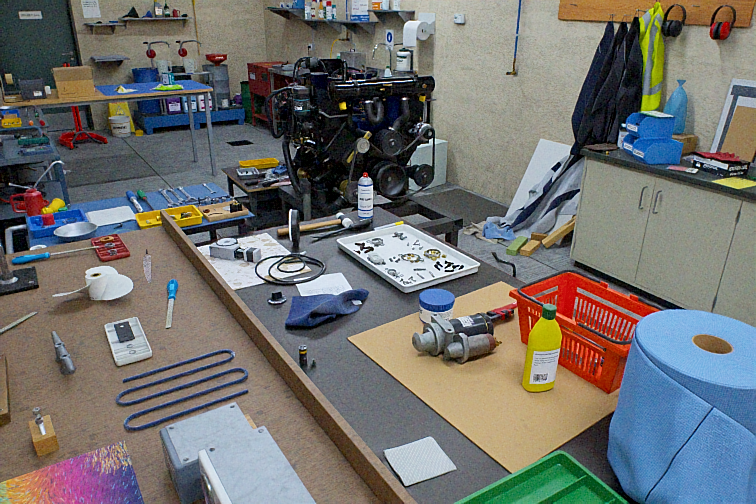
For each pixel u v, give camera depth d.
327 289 1.849
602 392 1.358
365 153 3.432
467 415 1.279
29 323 1.444
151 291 1.613
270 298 1.776
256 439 0.867
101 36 7.696
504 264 3.948
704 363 0.959
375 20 6.268
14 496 0.931
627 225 3.450
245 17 8.649
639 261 3.432
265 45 8.966
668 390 0.960
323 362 1.472
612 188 3.484
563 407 1.306
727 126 3.331
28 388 1.199
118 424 1.100
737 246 2.916
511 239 4.366
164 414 1.129
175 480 0.912
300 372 1.163
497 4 4.717
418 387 1.372
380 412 1.293
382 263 2.021
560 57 4.300
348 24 6.562
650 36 3.551
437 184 5.634
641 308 1.440
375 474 0.926
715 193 2.954
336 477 0.982
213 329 1.427
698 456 0.937
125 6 7.726
